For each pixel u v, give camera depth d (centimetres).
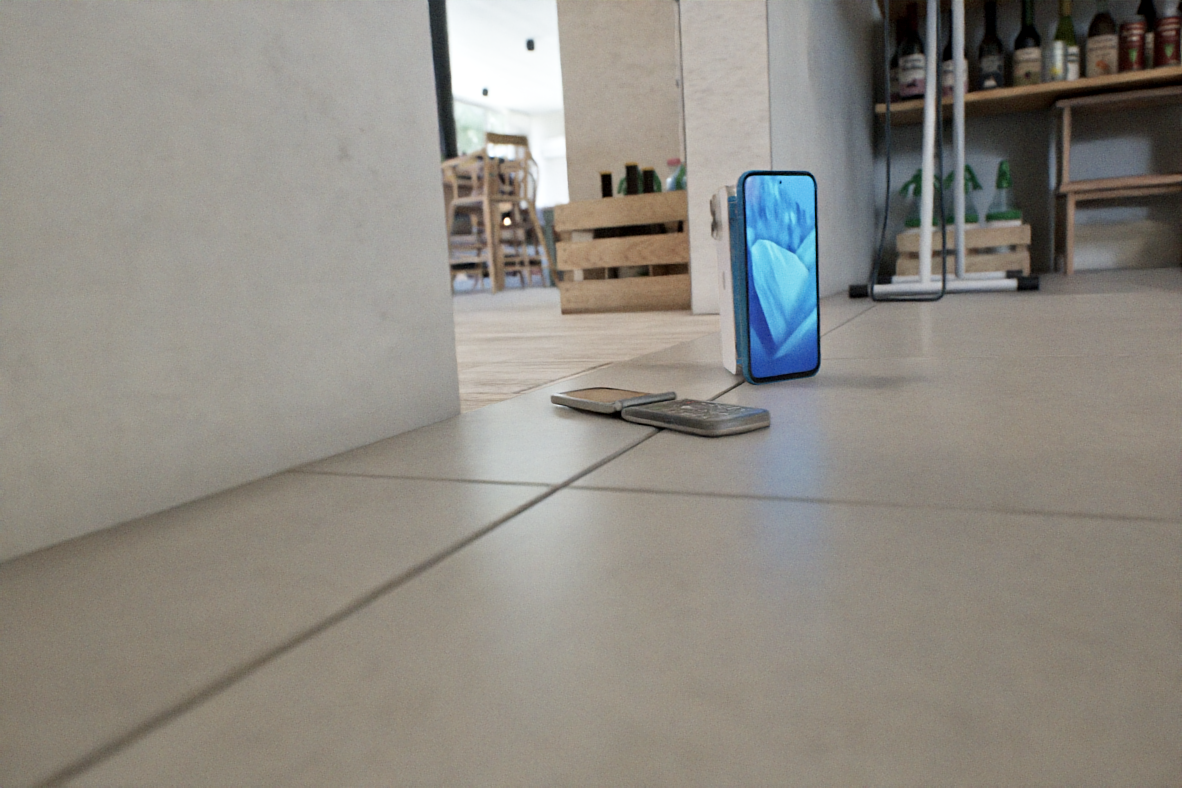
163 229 35.0
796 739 15.5
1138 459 33.8
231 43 38.2
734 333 64.8
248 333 39.1
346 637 21.2
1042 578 22.3
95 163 32.3
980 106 257.1
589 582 24.0
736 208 59.0
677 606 21.9
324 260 43.7
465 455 42.4
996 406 47.0
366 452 44.7
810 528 27.6
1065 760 14.4
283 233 41.1
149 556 28.9
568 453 41.4
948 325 99.9
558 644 20.1
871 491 31.5
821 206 189.2
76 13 31.6
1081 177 268.3
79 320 31.7
